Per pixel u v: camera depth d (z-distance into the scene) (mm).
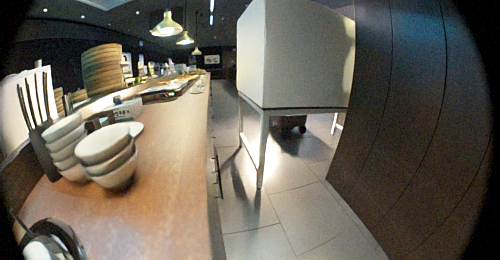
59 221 68
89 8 842
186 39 1741
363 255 548
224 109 3520
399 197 516
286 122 2039
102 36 2003
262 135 1019
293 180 1374
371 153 801
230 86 7326
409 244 300
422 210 305
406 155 503
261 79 859
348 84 988
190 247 127
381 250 511
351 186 993
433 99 278
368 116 810
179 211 172
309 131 2425
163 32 979
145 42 4843
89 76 769
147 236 127
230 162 1651
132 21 2459
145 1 1719
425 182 334
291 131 2413
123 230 123
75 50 1235
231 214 1034
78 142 149
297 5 635
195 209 179
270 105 914
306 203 1102
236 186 1316
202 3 2559
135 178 218
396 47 436
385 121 664
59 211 84
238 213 1044
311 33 742
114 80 1009
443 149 228
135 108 529
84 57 662
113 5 879
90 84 806
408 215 404
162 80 1526
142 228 135
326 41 784
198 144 339
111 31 2315
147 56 5408
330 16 694
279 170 1522
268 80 836
